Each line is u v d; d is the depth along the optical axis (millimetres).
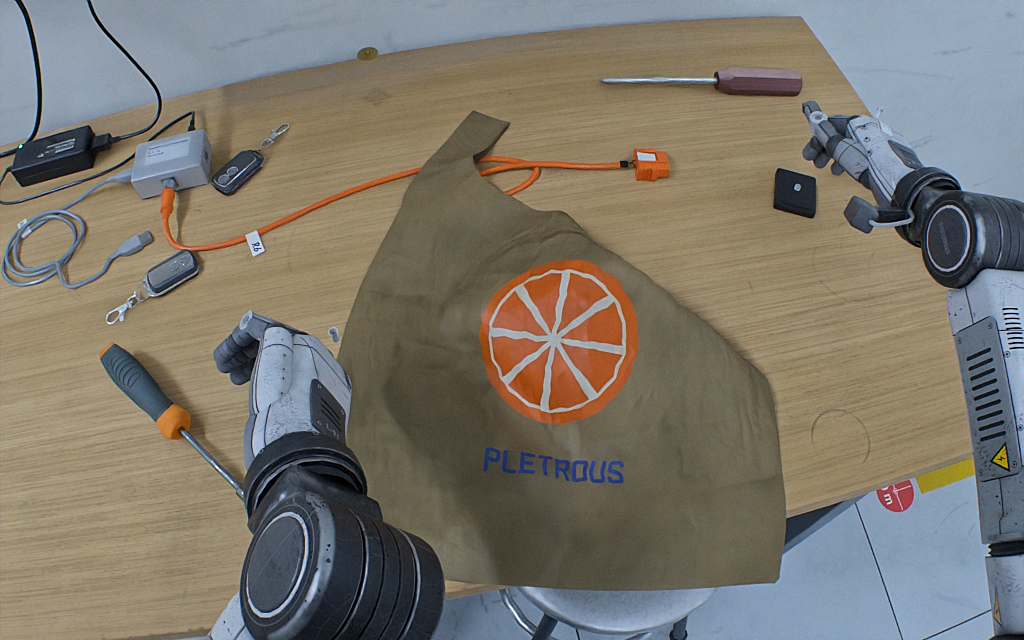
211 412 563
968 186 1329
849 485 540
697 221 669
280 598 265
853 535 1273
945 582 1219
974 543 1256
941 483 1322
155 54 716
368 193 680
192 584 492
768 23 840
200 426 556
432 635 298
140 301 616
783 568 1244
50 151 678
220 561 502
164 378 577
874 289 636
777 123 743
